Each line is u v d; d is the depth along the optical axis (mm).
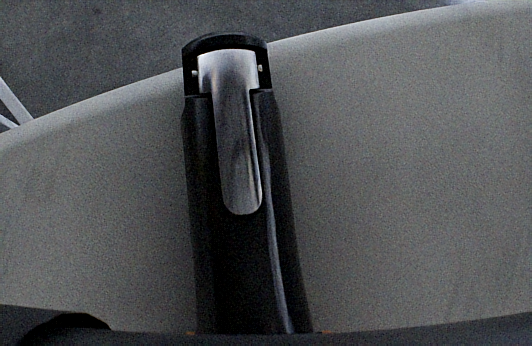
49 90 912
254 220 128
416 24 178
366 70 172
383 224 164
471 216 167
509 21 181
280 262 129
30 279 154
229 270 126
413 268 163
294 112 168
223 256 127
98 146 162
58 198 158
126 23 942
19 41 923
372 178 166
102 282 155
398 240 164
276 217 131
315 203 164
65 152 161
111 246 157
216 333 124
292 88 169
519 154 172
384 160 167
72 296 154
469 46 177
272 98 141
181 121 142
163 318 155
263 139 134
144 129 164
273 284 126
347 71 171
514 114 174
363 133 168
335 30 177
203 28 950
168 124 164
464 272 164
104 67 926
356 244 163
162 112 165
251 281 124
